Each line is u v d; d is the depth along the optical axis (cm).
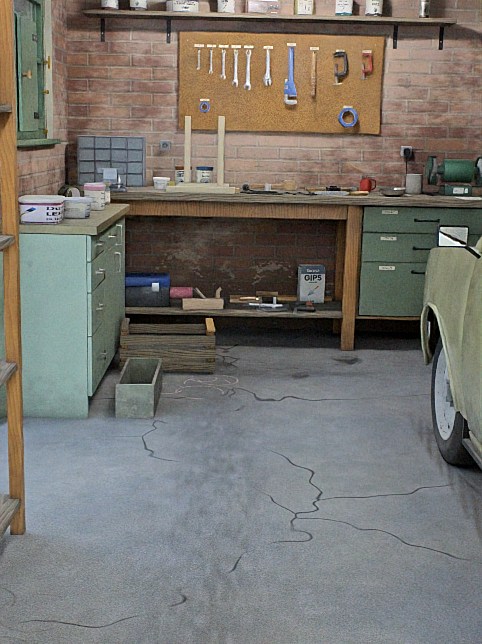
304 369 508.1
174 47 576.9
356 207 537.2
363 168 592.1
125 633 237.1
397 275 545.6
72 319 403.5
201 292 607.2
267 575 270.1
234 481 342.4
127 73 579.8
